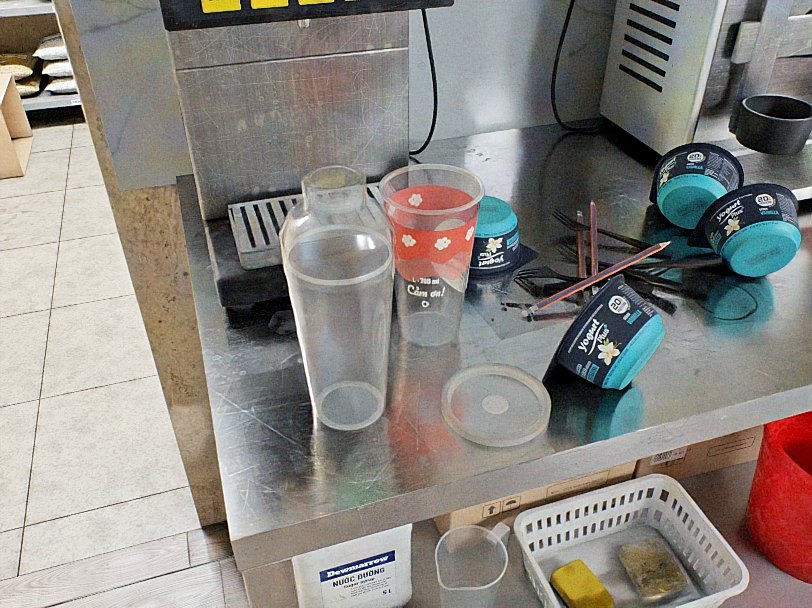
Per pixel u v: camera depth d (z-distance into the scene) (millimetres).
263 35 720
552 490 1257
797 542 1182
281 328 736
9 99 2990
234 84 738
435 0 628
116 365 1896
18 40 3348
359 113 800
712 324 739
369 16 743
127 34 913
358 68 770
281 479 577
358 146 822
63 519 1501
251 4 582
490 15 1052
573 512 1245
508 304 768
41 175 2812
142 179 1025
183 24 574
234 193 806
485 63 1093
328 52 750
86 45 905
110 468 1612
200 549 1441
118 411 1757
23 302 2126
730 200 785
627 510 1289
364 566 1084
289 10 594
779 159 994
